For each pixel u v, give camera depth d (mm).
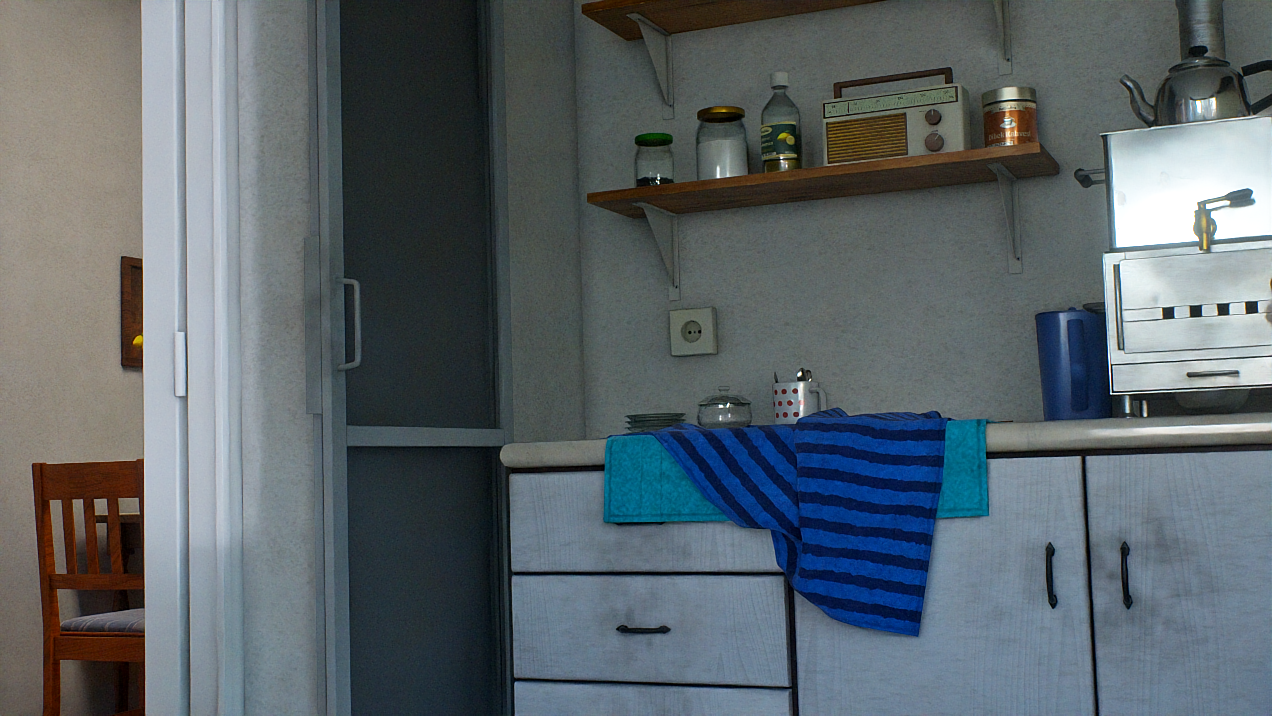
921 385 2595
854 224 2660
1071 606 1973
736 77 2767
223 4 2141
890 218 2634
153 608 2131
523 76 2702
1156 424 1931
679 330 2758
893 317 2622
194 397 2126
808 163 2701
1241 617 1889
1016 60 2560
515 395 2604
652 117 2832
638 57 2851
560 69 2843
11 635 4192
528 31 2731
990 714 2007
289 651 2074
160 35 2188
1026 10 2558
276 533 2094
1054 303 2512
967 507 2015
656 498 2195
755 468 2124
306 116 2114
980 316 2560
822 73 2700
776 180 2512
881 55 2658
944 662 2036
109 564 4550
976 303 2564
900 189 2615
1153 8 2474
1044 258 2522
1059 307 2508
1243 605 1888
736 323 2740
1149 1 2477
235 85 2160
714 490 2138
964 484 2019
